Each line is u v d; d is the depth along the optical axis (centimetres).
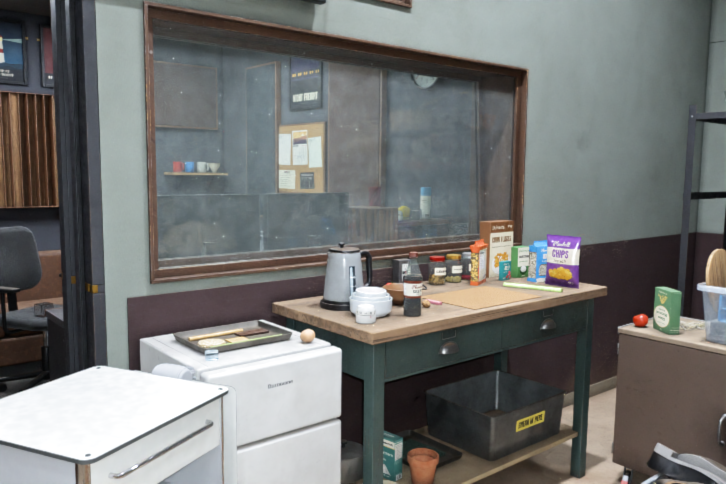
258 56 564.5
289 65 525.3
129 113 212.6
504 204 357.6
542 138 356.3
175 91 582.4
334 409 212.0
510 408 321.4
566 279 291.5
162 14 219.0
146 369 216.2
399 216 386.8
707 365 260.7
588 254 396.0
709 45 474.3
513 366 357.9
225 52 608.8
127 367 219.9
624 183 416.1
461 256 322.8
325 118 496.2
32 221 522.6
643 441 283.4
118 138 211.1
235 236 300.6
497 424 267.1
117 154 211.3
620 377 289.9
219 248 296.6
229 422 171.3
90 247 209.0
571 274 289.3
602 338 415.6
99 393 155.4
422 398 313.7
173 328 228.8
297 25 250.2
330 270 240.2
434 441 284.2
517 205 350.9
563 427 306.7
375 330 209.6
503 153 355.9
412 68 329.6
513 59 334.4
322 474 211.3
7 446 130.1
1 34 496.0
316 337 238.9
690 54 457.2
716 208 477.7
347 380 282.3
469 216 377.4
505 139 354.3
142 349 217.9
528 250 318.7
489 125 362.1
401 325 216.8
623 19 397.6
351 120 463.6
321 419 208.9
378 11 275.0
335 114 477.3
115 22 207.1
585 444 303.0
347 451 252.0
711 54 473.6
